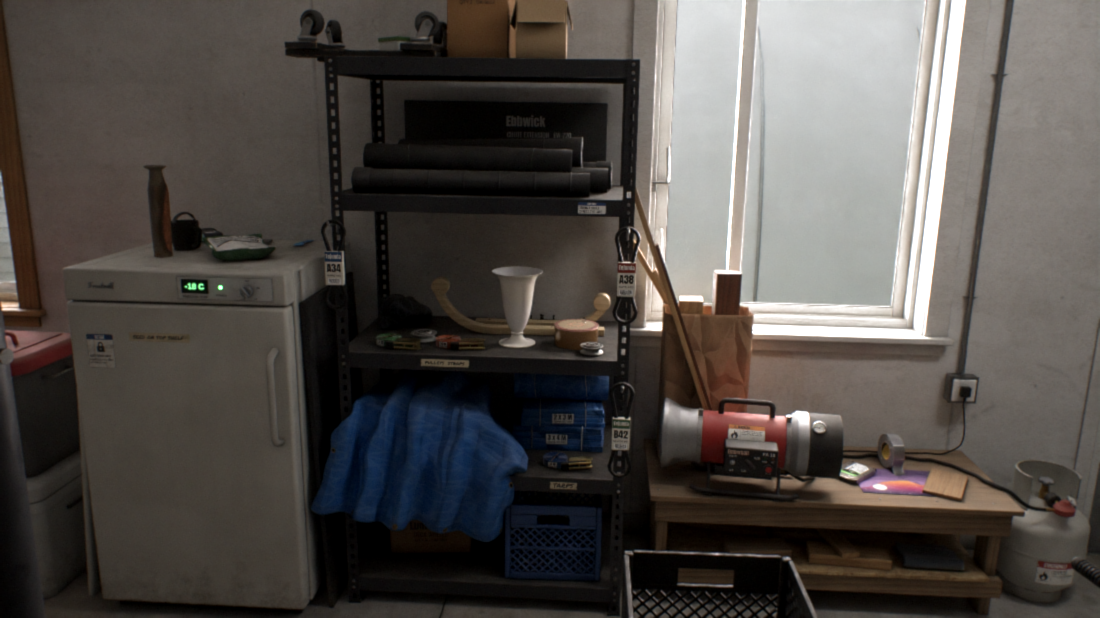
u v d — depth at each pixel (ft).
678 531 10.060
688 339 9.498
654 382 10.614
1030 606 9.587
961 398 10.214
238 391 8.455
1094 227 9.830
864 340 10.167
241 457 8.623
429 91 9.958
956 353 10.280
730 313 9.667
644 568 5.402
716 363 9.680
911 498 9.116
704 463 9.943
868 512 9.070
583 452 9.636
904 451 9.700
